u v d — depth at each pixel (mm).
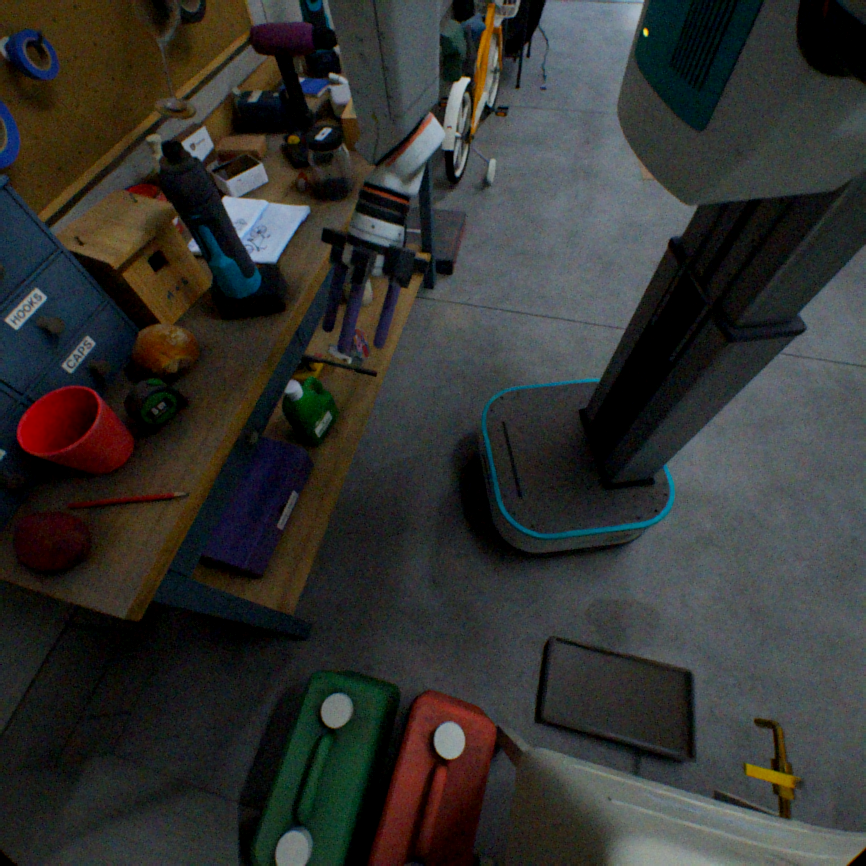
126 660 1136
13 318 547
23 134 669
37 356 585
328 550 1404
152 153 853
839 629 1224
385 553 1392
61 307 603
